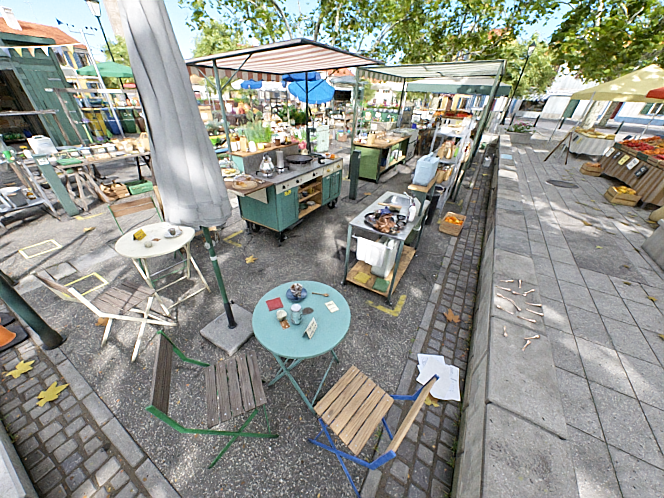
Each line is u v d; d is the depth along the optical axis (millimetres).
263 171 2995
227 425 1594
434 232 3928
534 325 1760
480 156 9023
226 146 6045
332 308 1523
